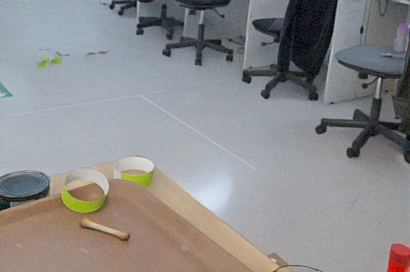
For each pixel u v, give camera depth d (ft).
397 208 8.174
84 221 2.795
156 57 14.498
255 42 14.166
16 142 9.112
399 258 1.849
